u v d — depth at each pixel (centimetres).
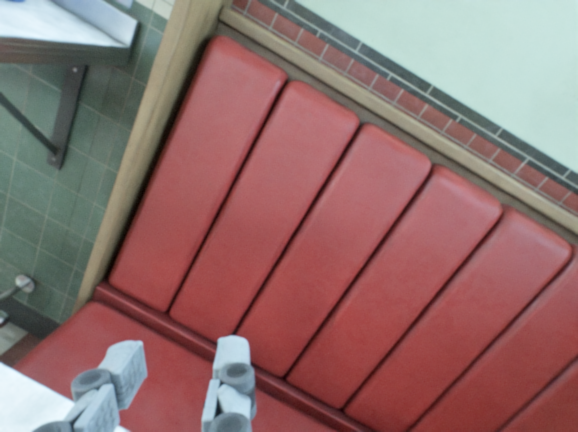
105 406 12.6
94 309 74.9
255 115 63.2
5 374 30.7
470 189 63.4
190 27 56.4
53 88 80.0
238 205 68.7
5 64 79.7
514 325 69.9
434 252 66.8
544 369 71.4
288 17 66.7
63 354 64.5
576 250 66.0
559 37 61.2
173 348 76.6
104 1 70.3
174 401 67.5
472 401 75.7
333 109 61.9
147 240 73.5
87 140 83.5
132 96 77.6
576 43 61.1
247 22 62.8
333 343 75.6
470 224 64.4
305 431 76.0
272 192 67.1
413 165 62.6
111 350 15.3
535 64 63.2
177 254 73.6
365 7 64.3
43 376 60.1
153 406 64.9
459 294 68.7
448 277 68.4
